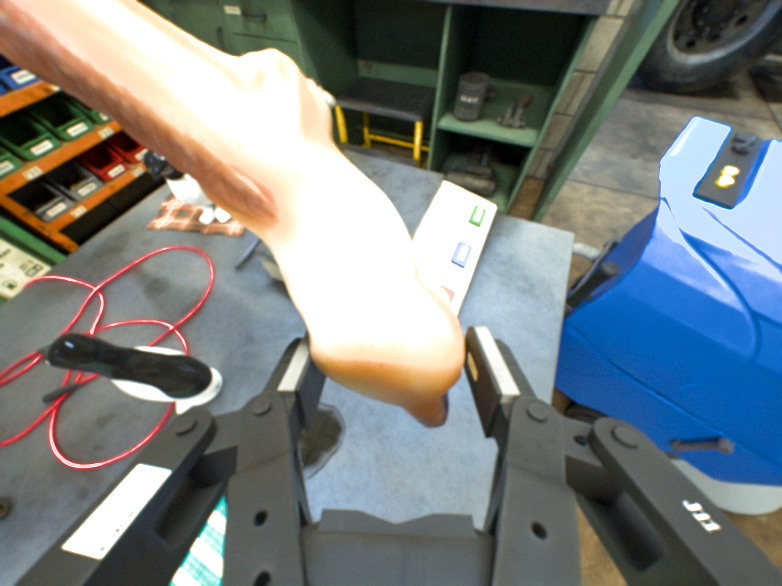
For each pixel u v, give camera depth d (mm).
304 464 297
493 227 477
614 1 1173
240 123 64
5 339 390
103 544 50
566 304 781
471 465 293
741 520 912
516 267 430
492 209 456
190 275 441
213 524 272
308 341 103
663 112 2298
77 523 53
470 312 390
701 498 54
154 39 55
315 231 76
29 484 296
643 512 56
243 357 365
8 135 1291
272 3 1235
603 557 875
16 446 316
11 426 328
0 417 334
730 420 610
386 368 83
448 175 1644
